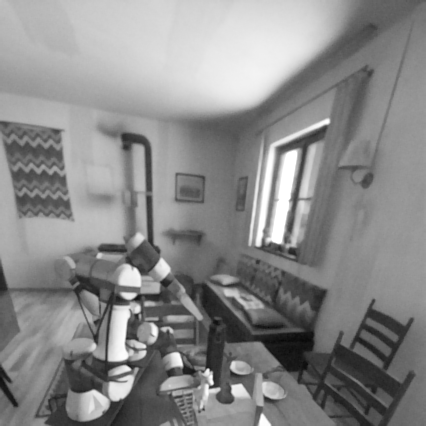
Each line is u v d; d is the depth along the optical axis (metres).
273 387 1.006
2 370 1.984
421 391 1.548
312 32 1.732
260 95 2.688
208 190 4.256
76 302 3.899
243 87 2.552
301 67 2.137
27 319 3.225
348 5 1.494
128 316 0.757
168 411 0.853
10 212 3.697
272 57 2.038
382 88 1.693
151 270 0.755
